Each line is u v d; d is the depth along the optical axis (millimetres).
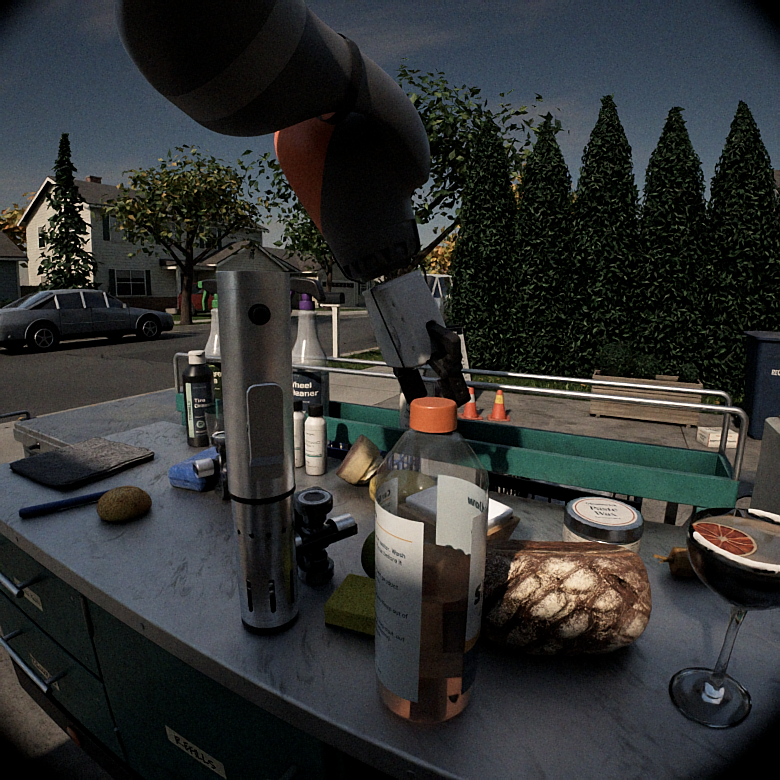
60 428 1183
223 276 361
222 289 364
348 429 860
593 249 5923
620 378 4412
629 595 376
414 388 611
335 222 489
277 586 408
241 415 375
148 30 274
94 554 530
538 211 6333
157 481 758
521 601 379
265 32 301
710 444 3601
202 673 429
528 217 6378
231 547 563
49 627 626
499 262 6673
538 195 6305
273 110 350
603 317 5845
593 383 753
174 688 464
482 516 302
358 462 716
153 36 277
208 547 561
